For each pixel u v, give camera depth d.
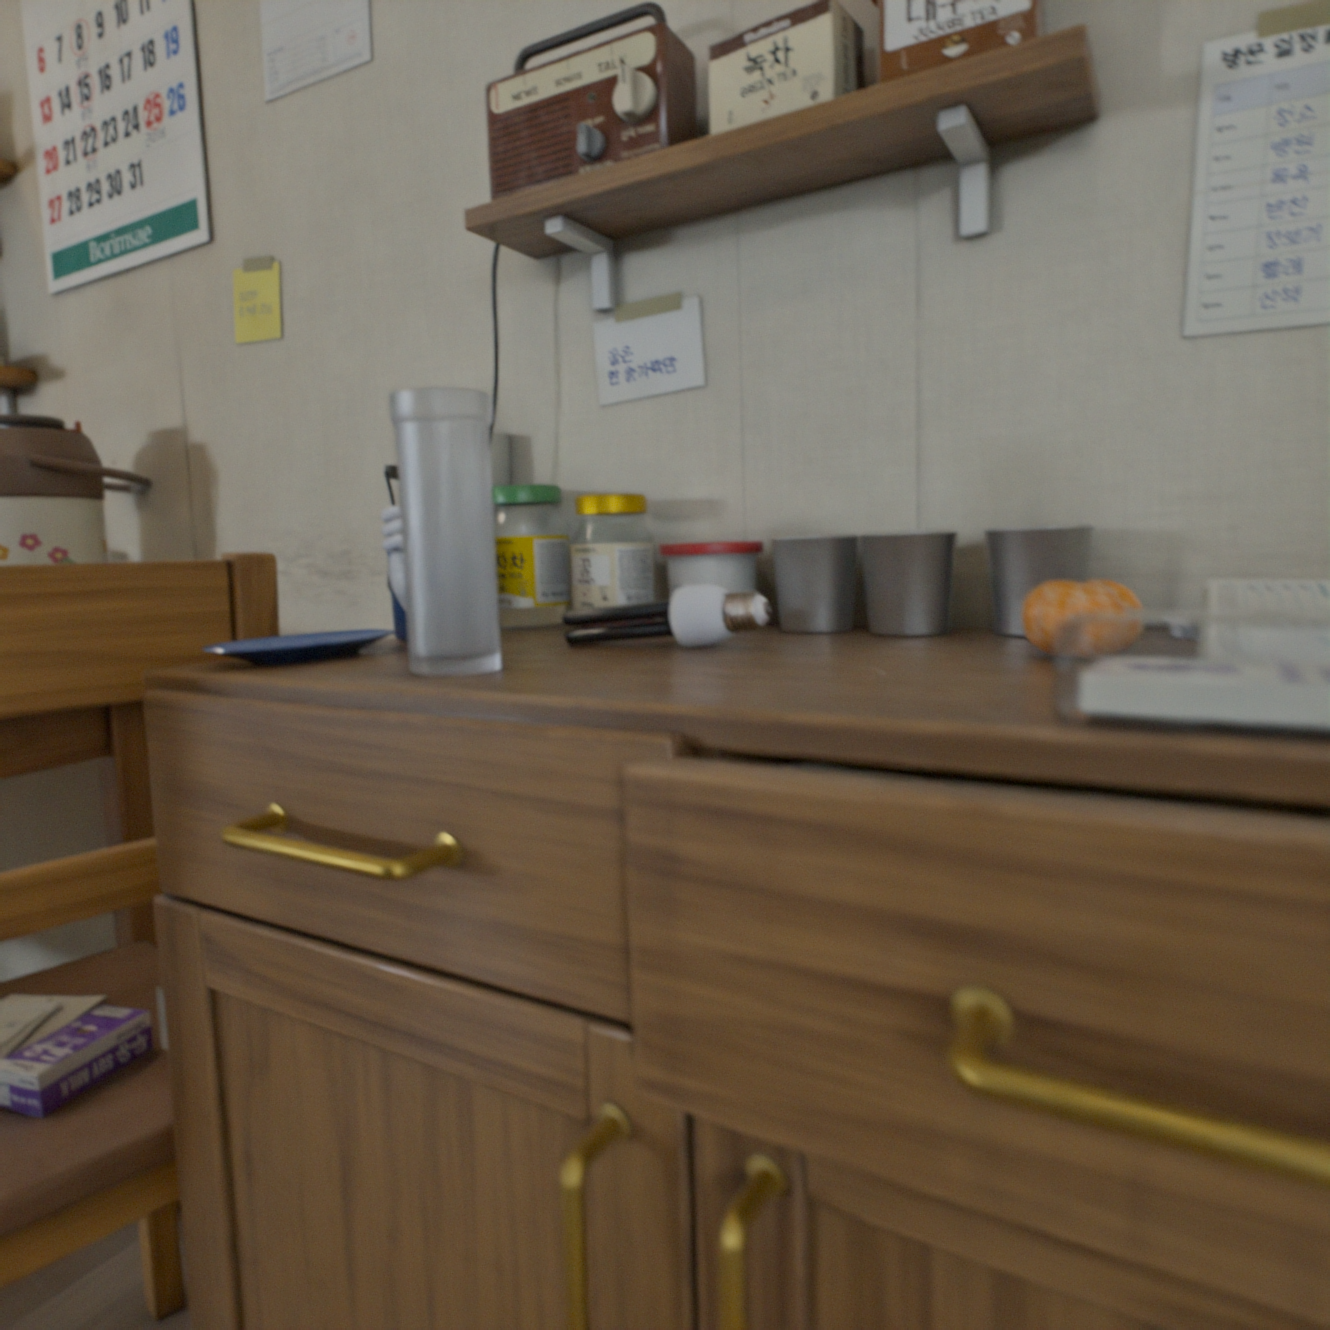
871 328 0.703
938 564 0.615
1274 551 0.584
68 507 1.081
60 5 1.199
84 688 0.627
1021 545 0.583
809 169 0.672
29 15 1.239
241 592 0.691
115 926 1.176
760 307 0.748
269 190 1.038
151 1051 0.802
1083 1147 0.257
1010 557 0.590
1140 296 0.608
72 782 1.401
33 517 1.056
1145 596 0.624
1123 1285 0.298
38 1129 0.695
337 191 0.983
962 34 0.578
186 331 1.142
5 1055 0.784
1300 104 0.553
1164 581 0.618
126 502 1.249
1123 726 0.306
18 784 1.491
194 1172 0.587
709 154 0.651
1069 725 0.311
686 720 0.377
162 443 1.192
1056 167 0.626
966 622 0.688
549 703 0.413
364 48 0.939
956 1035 0.250
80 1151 0.667
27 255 1.314
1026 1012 0.262
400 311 0.953
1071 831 0.251
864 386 0.710
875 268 0.696
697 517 0.797
